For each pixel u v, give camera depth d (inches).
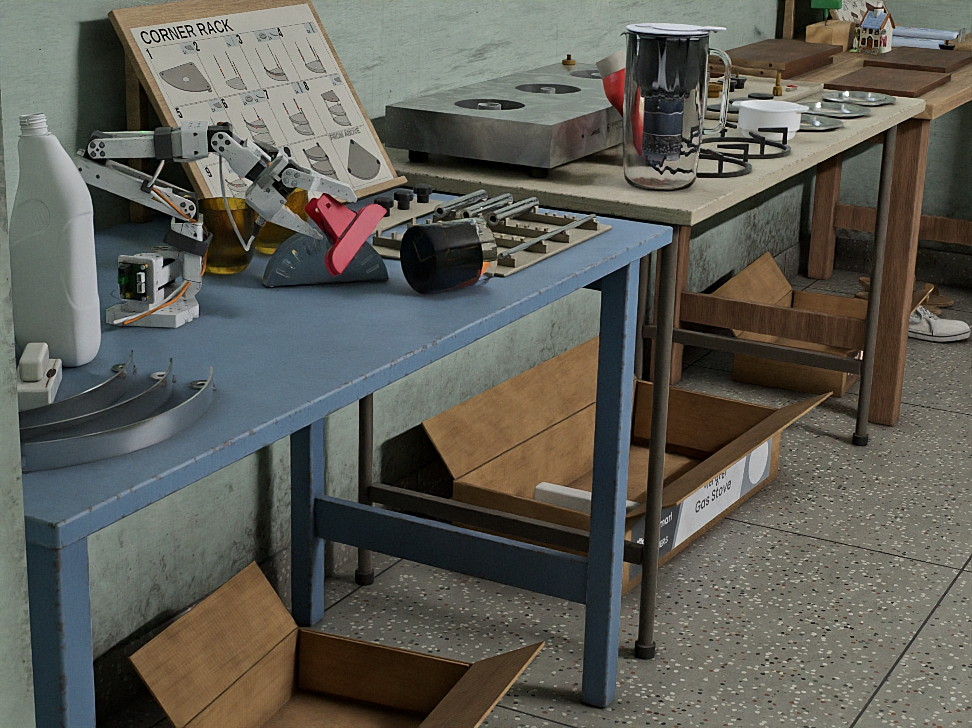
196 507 108.66
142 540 104.35
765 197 194.87
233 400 68.49
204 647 98.63
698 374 170.54
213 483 109.85
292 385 70.45
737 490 137.16
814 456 149.57
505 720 104.83
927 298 196.28
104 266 87.47
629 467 145.28
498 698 93.57
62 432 62.73
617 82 112.82
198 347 74.98
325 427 120.65
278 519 117.26
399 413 129.45
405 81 122.29
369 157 104.92
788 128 123.52
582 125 110.70
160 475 60.79
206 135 76.55
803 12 195.53
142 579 104.98
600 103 115.14
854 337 157.73
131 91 94.47
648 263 158.33
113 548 102.03
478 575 108.90
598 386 100.93
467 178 108.70
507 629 116.45
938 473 146.50
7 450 51.29
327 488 122.22
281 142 98.61
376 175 104.79
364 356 74.42
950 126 201.32
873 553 130.18
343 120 104.23
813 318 159.14
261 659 102.10
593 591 104.64
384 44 119.05
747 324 162.38
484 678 98.10
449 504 117.32
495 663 100.02
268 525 116.28
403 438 130.62
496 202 98.30
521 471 134.08
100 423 63.89
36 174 69.67
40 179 69.60
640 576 123.85
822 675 111.45
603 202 104.20
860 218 203.21
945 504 139.90
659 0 159.30
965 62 171.25
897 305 154.25
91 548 100.24
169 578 107.39
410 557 111.06
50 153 69.62
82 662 60.77
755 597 122.28
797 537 132.67
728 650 114.42
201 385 69.77
